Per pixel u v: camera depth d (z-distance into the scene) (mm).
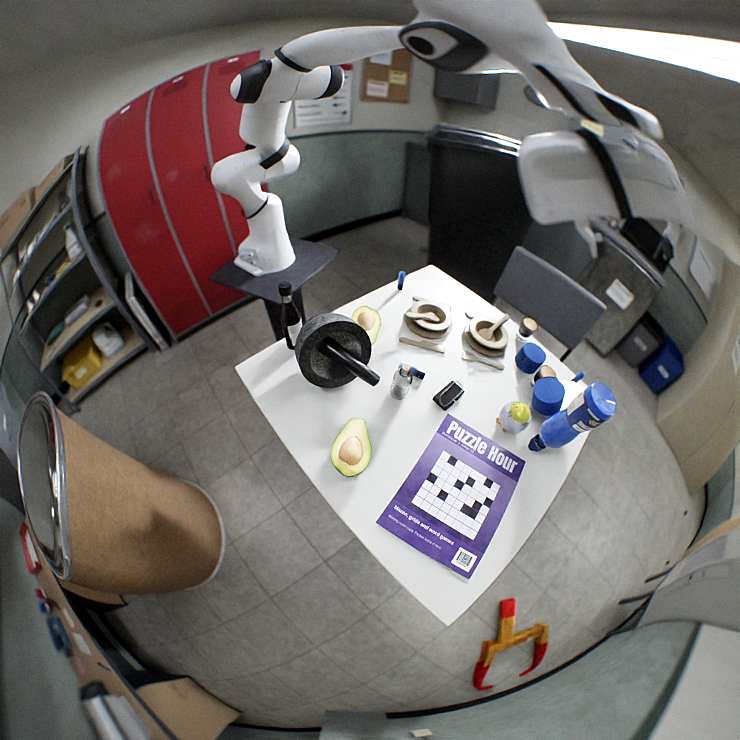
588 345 1763
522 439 531
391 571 386
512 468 489
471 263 1359
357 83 1180
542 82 53
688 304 1002
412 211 2549
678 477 1072
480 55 61
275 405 549
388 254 2187
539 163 127
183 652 540
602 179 106
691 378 1002
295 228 2010
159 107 392
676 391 1214
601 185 111
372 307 726
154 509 589
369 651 734
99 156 335
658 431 1333
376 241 2309
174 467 1117
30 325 653
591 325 815
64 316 979
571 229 1405
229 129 809
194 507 847
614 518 1017
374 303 736
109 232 965
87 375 1185
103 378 1357
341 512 441
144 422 1228
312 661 683
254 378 582
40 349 851
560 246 1559
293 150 537
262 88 229
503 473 483
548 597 827
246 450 1209
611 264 1265
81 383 1165
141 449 1140
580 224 157
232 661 604
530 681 441
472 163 870
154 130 517
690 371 1050
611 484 1140
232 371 1453
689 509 818
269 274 779
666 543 756
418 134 1910
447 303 756
